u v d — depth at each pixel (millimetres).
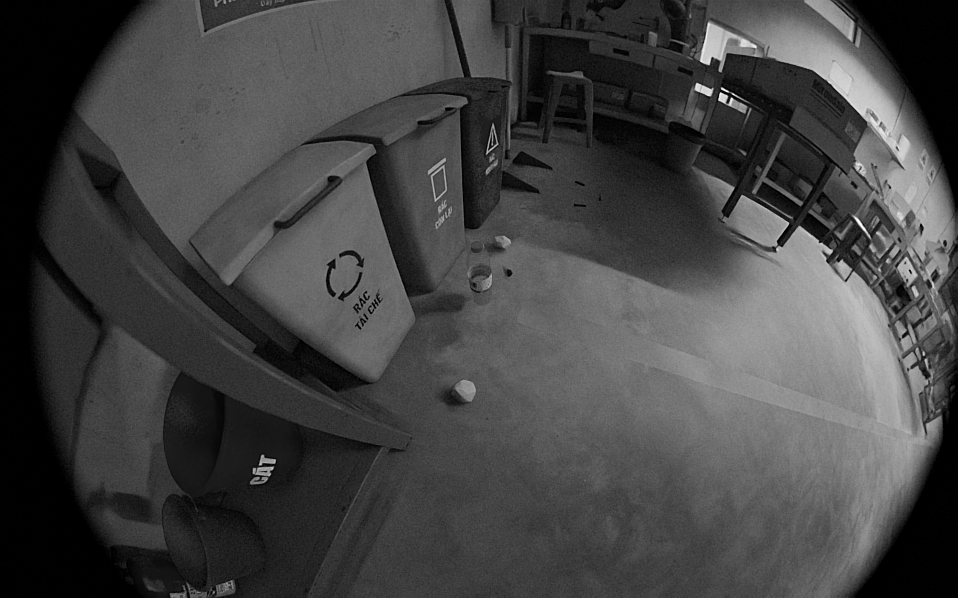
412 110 432
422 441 544
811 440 382
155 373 228
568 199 1077
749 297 757
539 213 1014
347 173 319
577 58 1629
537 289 793
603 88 1480
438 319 738
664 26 1037
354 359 502
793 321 674
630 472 480
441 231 688
